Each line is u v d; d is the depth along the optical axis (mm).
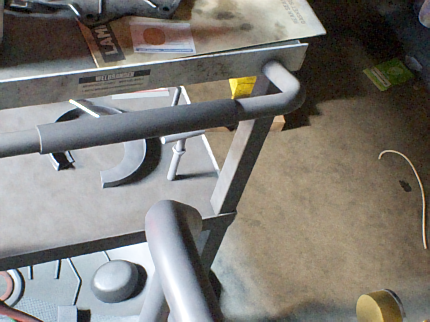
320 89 2233
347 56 2329
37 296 1716
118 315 1715
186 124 940
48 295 1723
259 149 1238
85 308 1723
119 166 1378
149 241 496
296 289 1858
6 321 1652
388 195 2069
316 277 1887
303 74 2253
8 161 1342
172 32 1052
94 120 907
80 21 1028
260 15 1104
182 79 1038
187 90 2134
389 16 2465
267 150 2073
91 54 1007
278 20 1105
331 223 1983
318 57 2303
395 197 2070
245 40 1071
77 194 1332
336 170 2081
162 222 496
